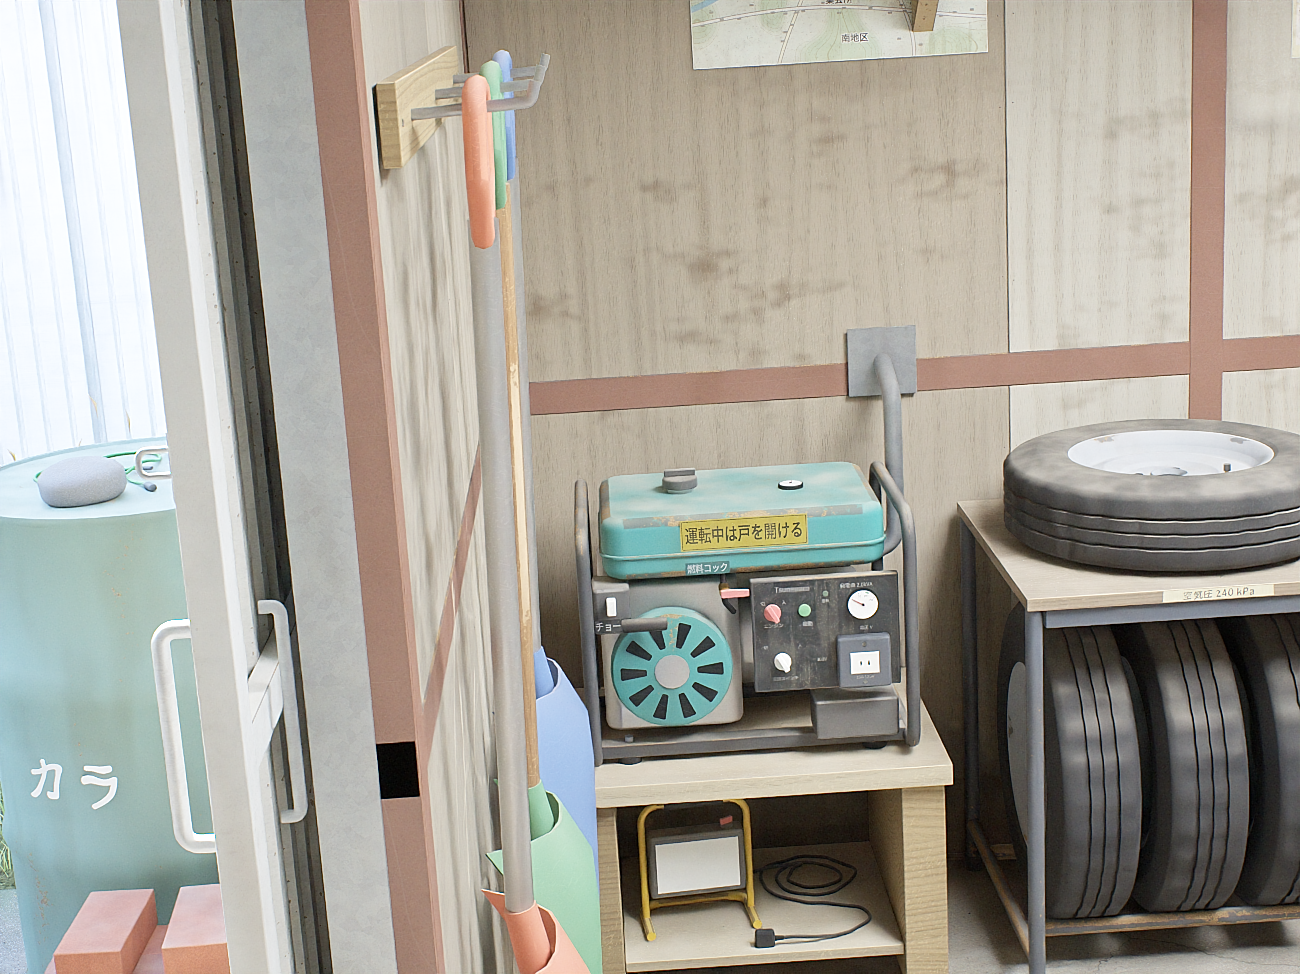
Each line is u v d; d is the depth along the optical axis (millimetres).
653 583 3247
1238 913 3325
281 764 2001
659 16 3414
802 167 3484
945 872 3291
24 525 3149
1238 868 3221
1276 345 3587
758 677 3224
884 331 3548
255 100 1758
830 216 3506
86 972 2984
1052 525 3189
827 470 3418
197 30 1823
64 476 3207
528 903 2235
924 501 3637
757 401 3582
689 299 3533
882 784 3227
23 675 3238
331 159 1774
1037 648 3081
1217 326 3574
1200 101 3476
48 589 3171
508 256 2409
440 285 2568
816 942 3353
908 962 3328
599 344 3548
